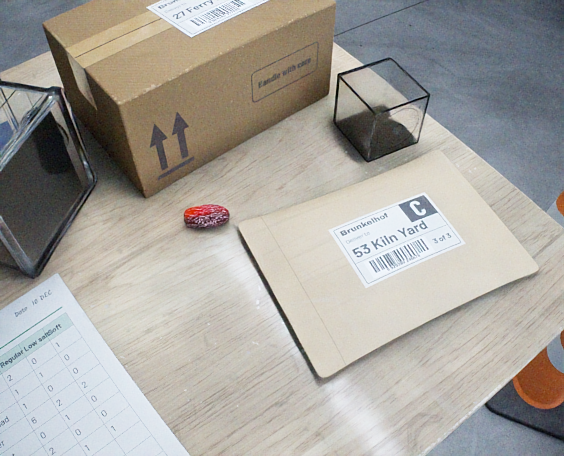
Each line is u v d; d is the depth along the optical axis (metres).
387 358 0.491
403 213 0.561
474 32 2.326
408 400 0.467
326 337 0.488
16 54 2.240
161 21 0.569
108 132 0.578
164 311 0.519
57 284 0.534
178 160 0.595
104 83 0.507
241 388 0.474
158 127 0.542
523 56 2.230
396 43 2.255
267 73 0.598
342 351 0.481
